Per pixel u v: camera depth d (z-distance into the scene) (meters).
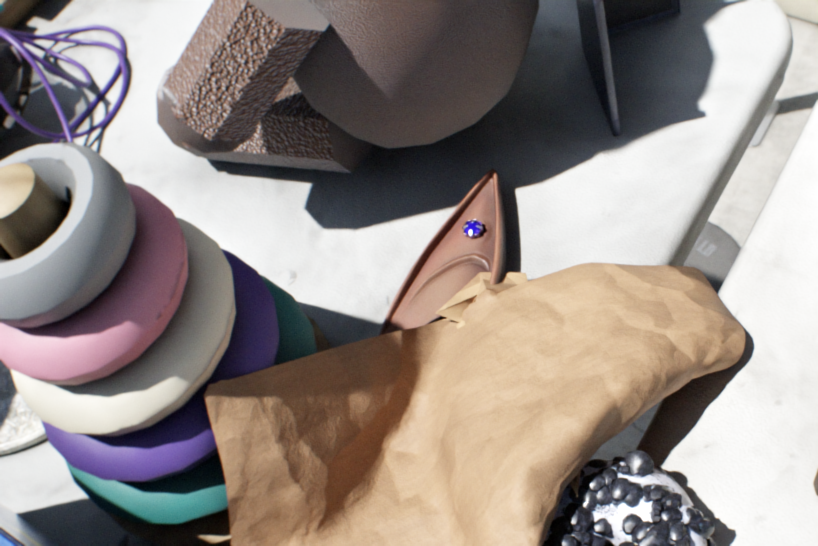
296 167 0.493
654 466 0.409
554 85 0.519
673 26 0.535
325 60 0.396
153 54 0.564
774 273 0.450
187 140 0.408
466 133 0.507
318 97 0.425
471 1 0.399
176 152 0.520
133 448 0.346
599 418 0.364
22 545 0.268
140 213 0.322
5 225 0.280
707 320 0.416
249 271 0.386
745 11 0.537
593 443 0.365
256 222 0.490
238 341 0.363
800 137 0.492
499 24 0.421
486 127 0.508
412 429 0.412
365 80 0.405
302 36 0.375
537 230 0.473
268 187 0.501
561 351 0.397
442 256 0.457
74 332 0.301
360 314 0.457
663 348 0.391
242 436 0.352
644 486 0.373
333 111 0.429
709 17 0.537
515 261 0.465
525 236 0.471
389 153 0.505
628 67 0.522
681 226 0.469
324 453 0.378
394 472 0.401
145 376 0.326
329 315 0.458
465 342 0.423
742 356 0.431
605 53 0.446
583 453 0.361
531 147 0.499
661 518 0.366
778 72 0.521
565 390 0.377
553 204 0.480
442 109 0.434
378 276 0.467
